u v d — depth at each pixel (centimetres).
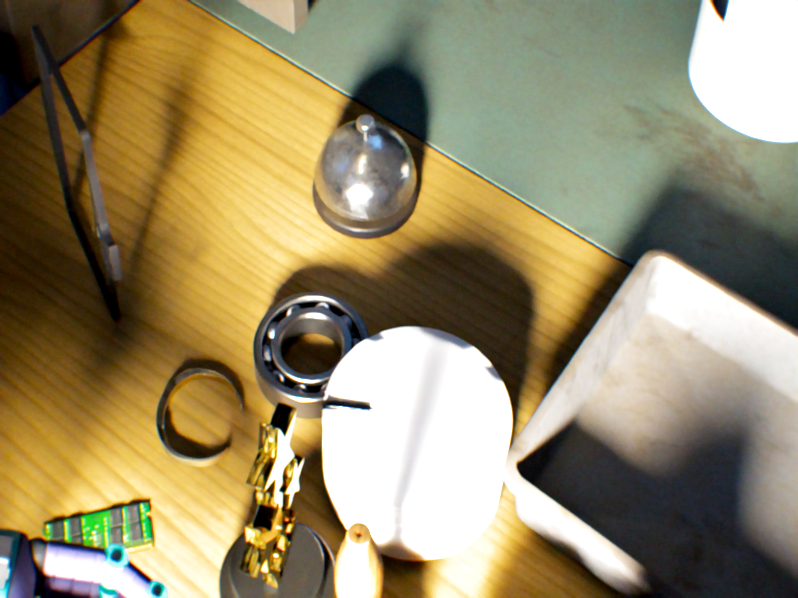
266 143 99.4
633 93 104.9
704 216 96.5
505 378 86.3
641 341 88.2
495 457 75.5
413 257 92.7
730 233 95.5
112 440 81.9
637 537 78.7
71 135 99.1
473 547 78.2
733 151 101.1
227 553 74.8
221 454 81.0
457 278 91.7
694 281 86.7
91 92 102.2
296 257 92.3
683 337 88.6
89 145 77.5
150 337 87.2
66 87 79.3
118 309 87.3
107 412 83.3
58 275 90.3
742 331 86.1
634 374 86.5
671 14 111.5
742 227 96.0
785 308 91.2
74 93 102.1
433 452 75.5
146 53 105.4
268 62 105.4
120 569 65.5
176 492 79.8
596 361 83.9
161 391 84.5
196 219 94.2
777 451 83.1
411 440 76.0
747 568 77.7
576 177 98.5
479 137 100.9
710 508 80.2
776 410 85.1
